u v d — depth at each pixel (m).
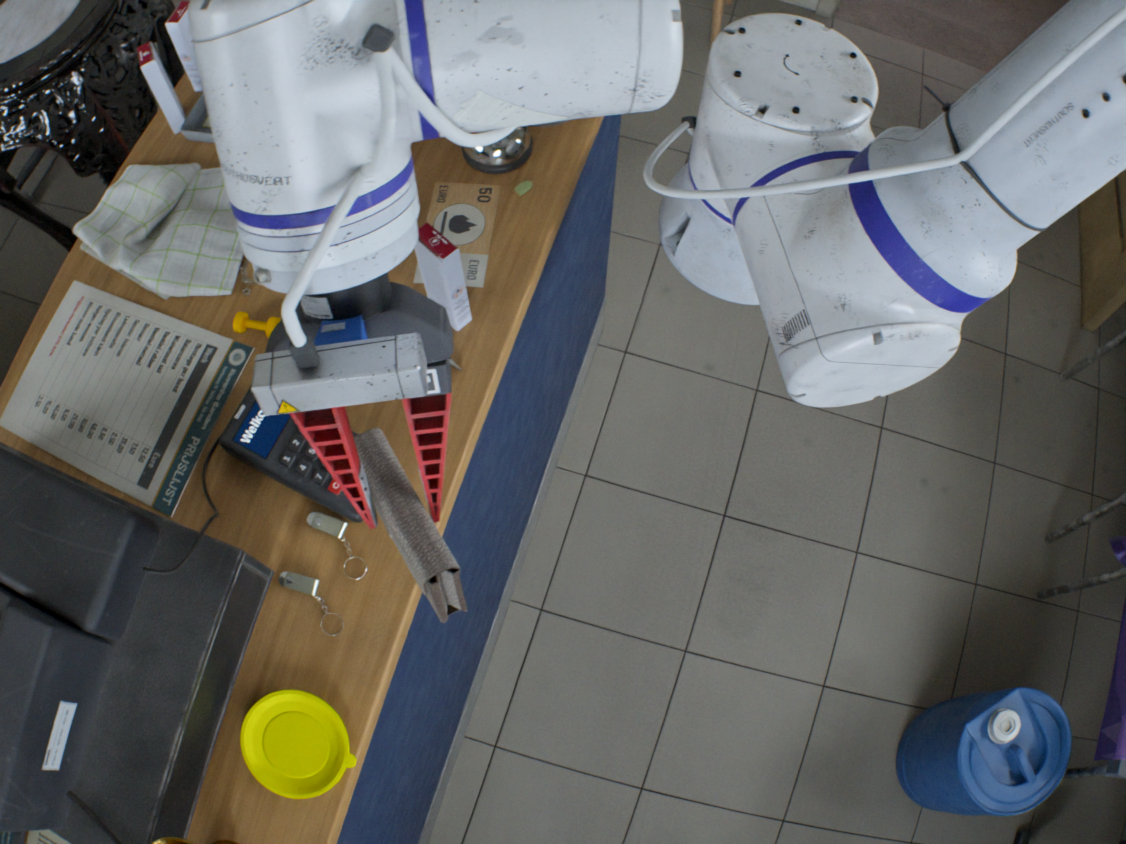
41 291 2.031
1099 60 0.437
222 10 0.330
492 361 0.922
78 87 1.243
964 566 1.802
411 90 0.363
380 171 0.387
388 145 0.371
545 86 0.385
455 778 1.631
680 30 0.379
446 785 1.602
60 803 0.618
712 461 1.887
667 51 0.381
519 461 1.355
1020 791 1.297
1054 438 1.919
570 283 1.329
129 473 0.866
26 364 0.915
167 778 0.660
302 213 0.400
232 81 0.354
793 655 1.733
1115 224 1.902
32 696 0.565
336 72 0.358
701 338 1.995
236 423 0.841
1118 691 1.268
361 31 0.353
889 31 2.416
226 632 0.739
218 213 0.984
